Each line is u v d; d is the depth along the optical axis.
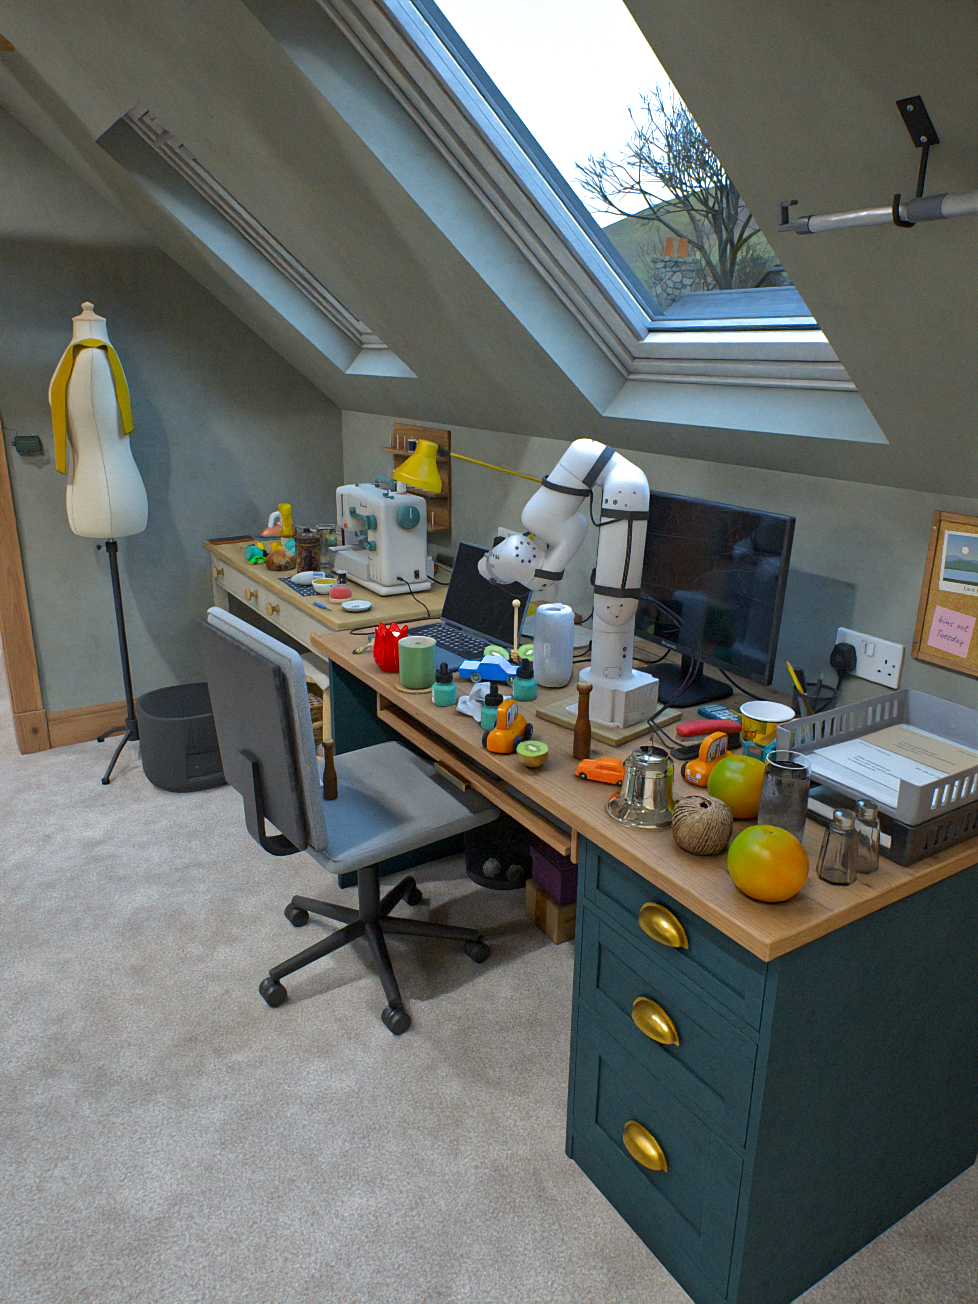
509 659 2.134
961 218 1.069
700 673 2.006
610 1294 1.472
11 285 3.002
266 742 1.825
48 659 3.372
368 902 2.199
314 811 1.805
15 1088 1.865
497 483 2.818
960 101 0.941
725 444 1.942
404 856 2.654
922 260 1.162
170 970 2.225
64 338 3.123
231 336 3.410
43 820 2.921
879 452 1.614
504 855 2.530
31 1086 1.871
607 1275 1.502
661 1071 1.434
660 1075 1.435
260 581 2.948
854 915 1.227
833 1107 1.362
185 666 3.653
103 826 2.890
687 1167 1.423
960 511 1.589
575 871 2.300
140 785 3.163
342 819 1.984
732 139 1.173
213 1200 1.625
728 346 1.857
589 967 1.559
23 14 2.148
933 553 1.628
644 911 1.380
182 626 3.603
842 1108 1.378
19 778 3.203
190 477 3.468
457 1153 1.727
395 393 3.059
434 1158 1.716
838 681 1.831
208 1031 2.028
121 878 2.608
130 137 2.677
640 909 1.409
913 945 1.359
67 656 3.404
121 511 2.974
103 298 3.153
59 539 3.283
